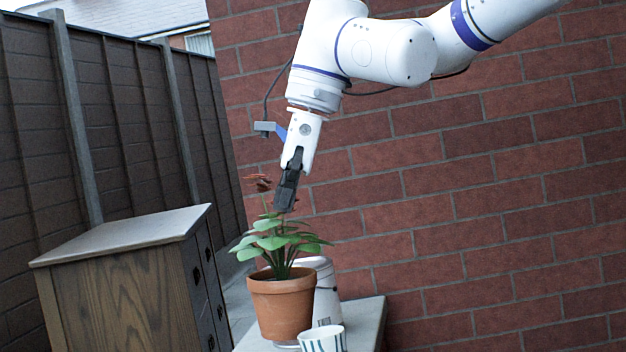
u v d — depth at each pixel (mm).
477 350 2030
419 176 2018
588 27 1932
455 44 1352
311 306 1445
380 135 2023
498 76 1973
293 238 1406
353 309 1950
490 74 1975
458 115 1993
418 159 2015
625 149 1942
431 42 1288
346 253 2057
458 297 2027
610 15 1922
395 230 2036
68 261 2320
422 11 1986
